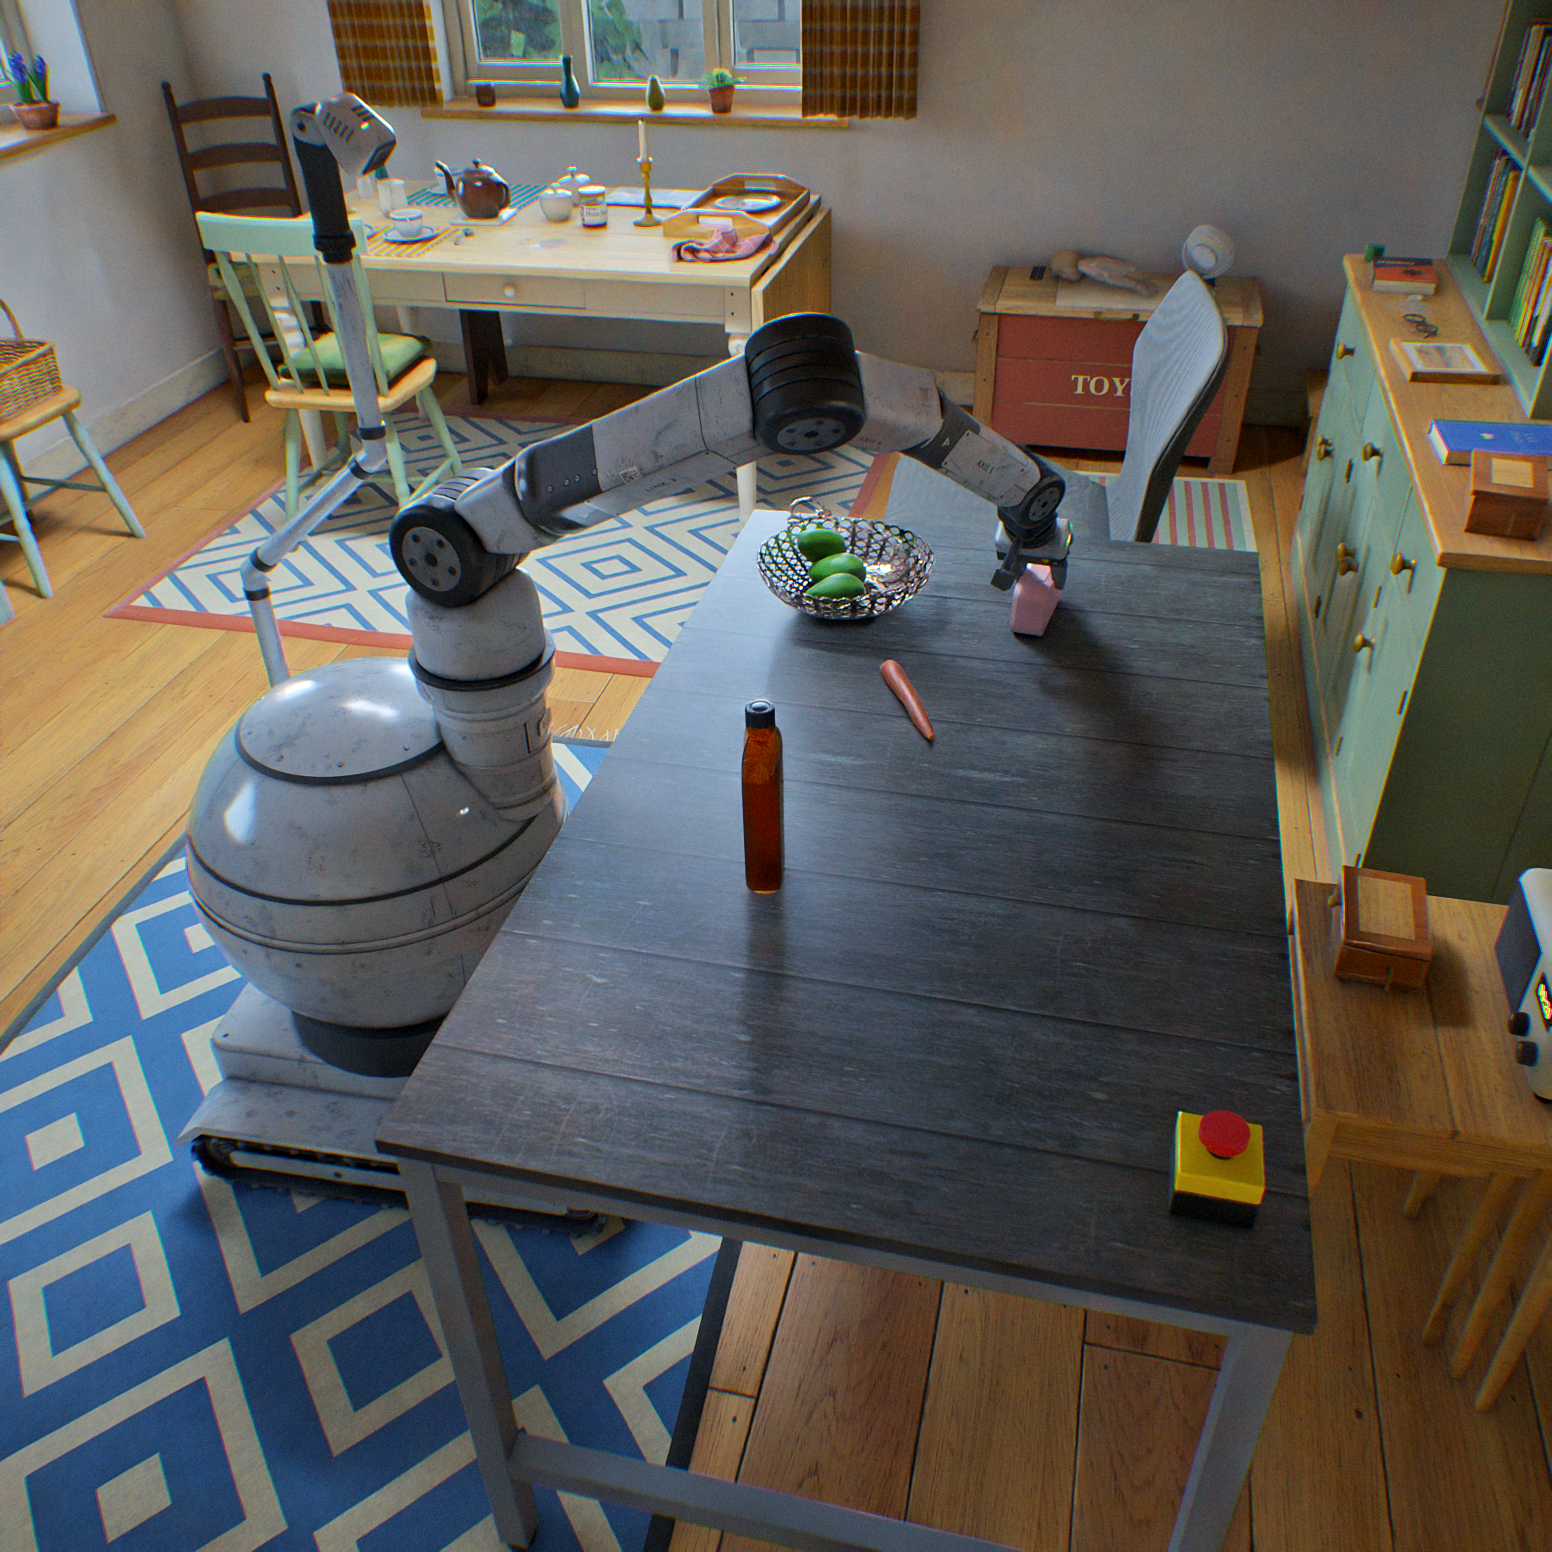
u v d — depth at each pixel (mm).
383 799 1776
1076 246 4430
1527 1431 1794
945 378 4755
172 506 4249
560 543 3966
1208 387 2496
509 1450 1570
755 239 3594
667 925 1478
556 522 1577
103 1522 1730
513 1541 1678
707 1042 1339
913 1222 1166
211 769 1873
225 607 3693
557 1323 1943
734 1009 1374
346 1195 2112
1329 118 4065
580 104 4649
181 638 3572
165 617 3656
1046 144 4282
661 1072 1309
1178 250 4366
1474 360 2686
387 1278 2008
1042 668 1891
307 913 1772
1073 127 4237
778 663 1917
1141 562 2141
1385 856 2417
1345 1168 2138
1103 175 4293
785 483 4276
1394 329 2902
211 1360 1908
